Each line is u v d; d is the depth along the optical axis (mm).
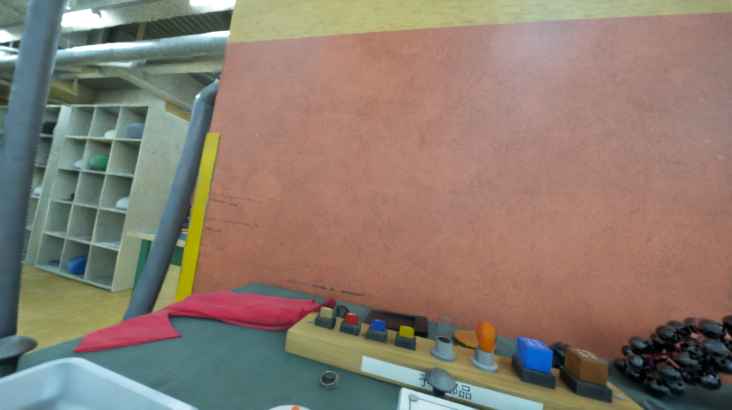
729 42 438
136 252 2377
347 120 609
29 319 1591
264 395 239
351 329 332
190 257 675
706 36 448
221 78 726
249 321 376
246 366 279
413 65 583
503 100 525
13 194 678
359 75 615
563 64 504
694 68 447
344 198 588
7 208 672
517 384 264
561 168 484
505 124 518
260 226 636
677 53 456
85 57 3806
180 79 6972
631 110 465
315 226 598
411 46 590
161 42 3334
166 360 270
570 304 455
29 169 708
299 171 626
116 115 2743
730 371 283
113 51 3601
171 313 367
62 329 1539
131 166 2601
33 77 702
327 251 583
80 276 2376
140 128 2410
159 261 812
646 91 462
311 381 269
